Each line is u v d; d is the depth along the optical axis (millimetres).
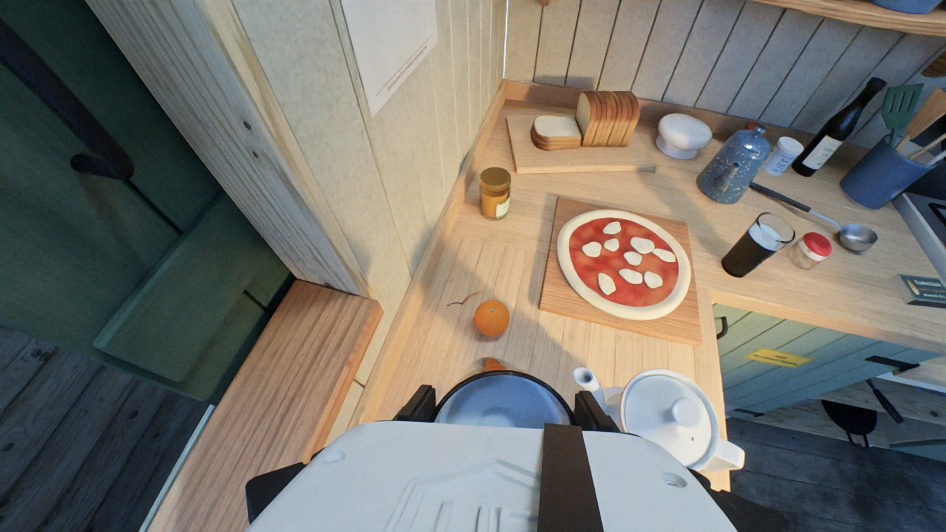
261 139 208
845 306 555
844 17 465
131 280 226
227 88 178
